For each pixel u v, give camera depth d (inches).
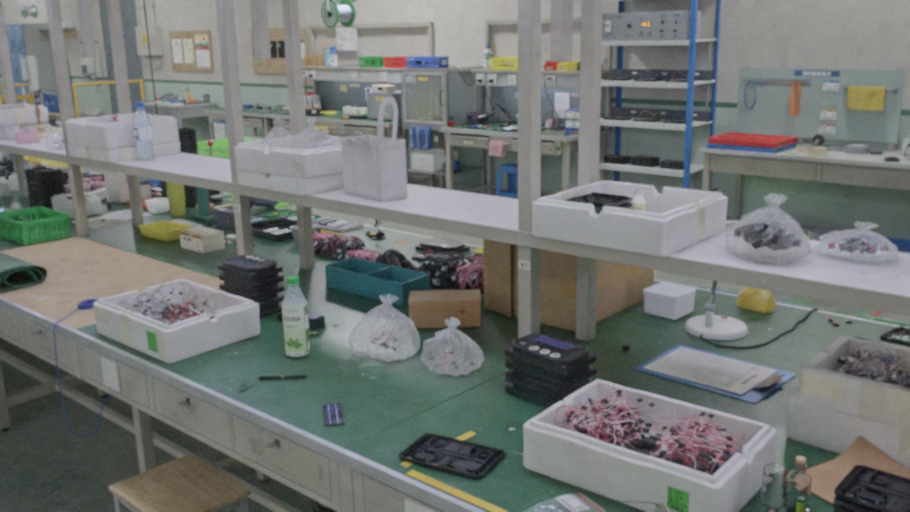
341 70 349.61
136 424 108.91
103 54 492.29
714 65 255.10
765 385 79.60
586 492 63.62
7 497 122.82
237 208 114.95
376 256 123.97
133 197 153.99
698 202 77.50
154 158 138.13
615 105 280.04
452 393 81.35
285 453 76.33
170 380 87.37
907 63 221.44
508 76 294.35
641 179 279.21
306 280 119.23
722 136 237.63
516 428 73.98
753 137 233.47
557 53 82.95
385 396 81.04
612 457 61.66
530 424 66.49
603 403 71.44
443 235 271.02
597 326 98.40
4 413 142.83
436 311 98.33
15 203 179.45
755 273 68.38
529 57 78.99
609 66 276.22
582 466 63.58
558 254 96.32
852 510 55.07
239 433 80.83
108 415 136.41
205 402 83.88
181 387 86.14
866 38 226.63
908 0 218.40
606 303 100.62
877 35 224.75
